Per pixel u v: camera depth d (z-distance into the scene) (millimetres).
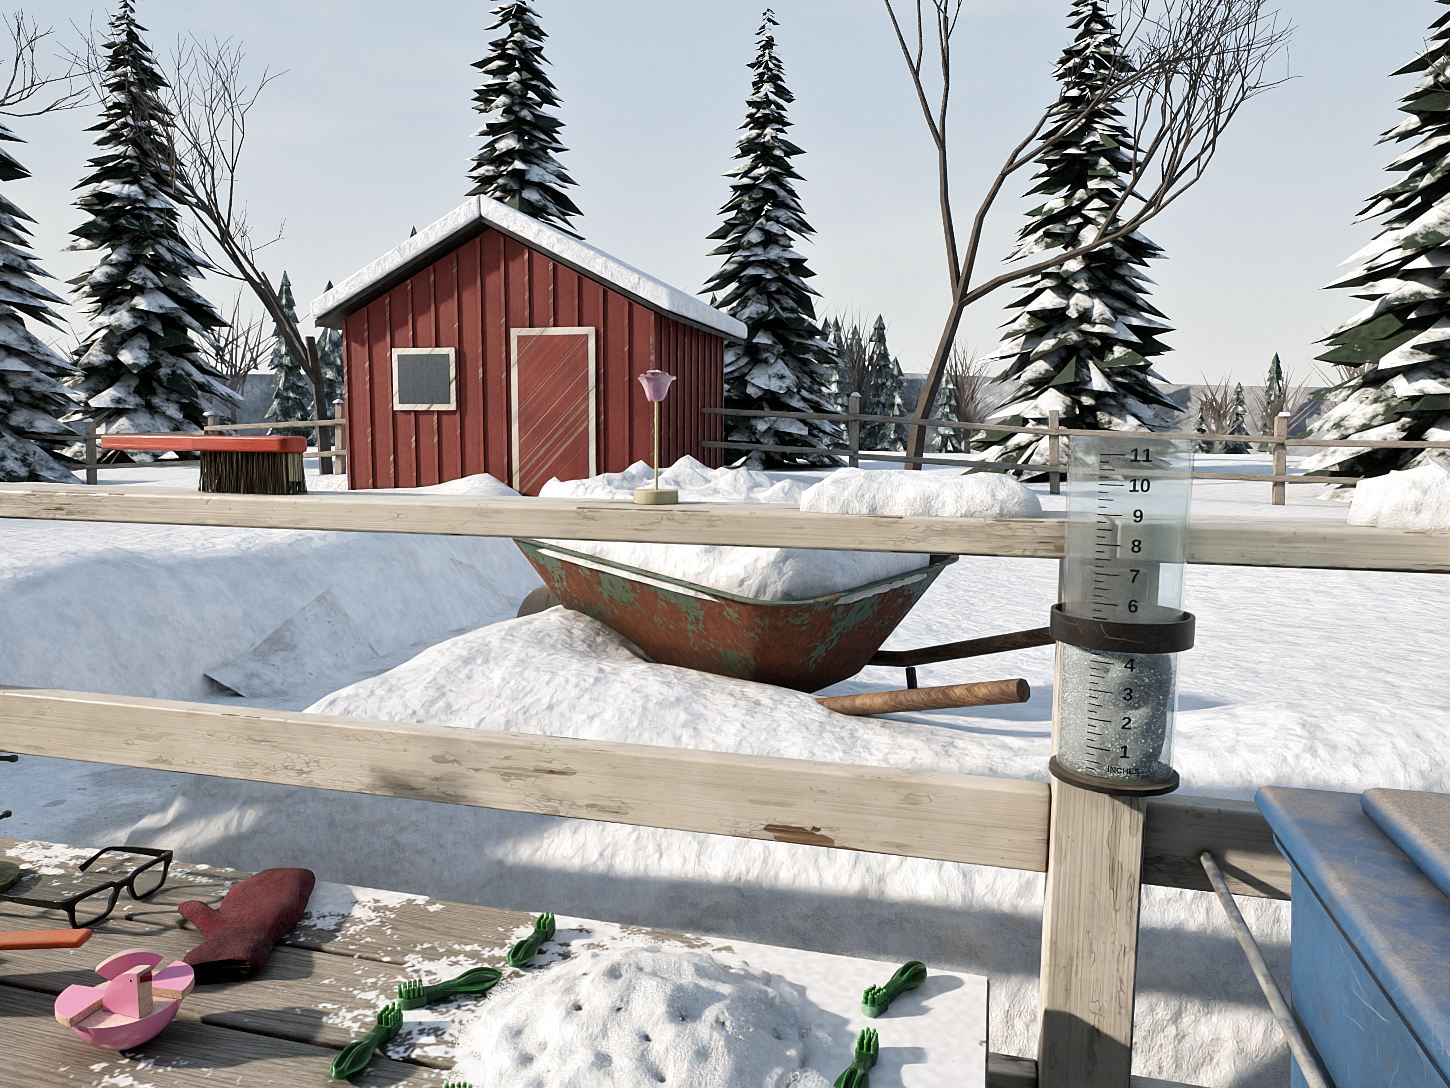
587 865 1456
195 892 1184
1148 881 1022
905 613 2088
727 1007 866
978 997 977
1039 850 1048
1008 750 1503
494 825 1538
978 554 976
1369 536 886
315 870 1528
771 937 1329
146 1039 871
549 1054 824
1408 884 610
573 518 1082
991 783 1066
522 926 1109
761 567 1784
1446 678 2902
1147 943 1217
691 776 1141
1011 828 1053
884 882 1333
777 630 1784
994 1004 1235
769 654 1841
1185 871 1012
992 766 1459
